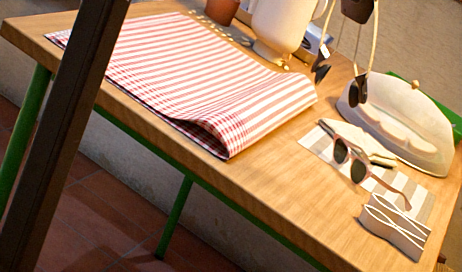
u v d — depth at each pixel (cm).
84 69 106.5
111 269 300.8
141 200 354.9
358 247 165.8
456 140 271.6
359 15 168.6
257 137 181.2
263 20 243.3
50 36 174.5
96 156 362.1
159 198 356.6
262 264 347.9
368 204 186.9
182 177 353.1
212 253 348.0
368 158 209.9
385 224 175.7
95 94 109.4
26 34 170.4
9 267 112.0
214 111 173.0
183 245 341.3
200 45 220.9
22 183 110.9
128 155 358.3
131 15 216.3
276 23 242.0
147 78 180.6
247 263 349.5
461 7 318.3
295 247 166.8
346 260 158.1
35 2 362.3
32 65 365.6
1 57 369.0
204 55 215.2
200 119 167.8
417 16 322.7
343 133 216.4
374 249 169.1
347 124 224.0
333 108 240.2
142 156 356.7
